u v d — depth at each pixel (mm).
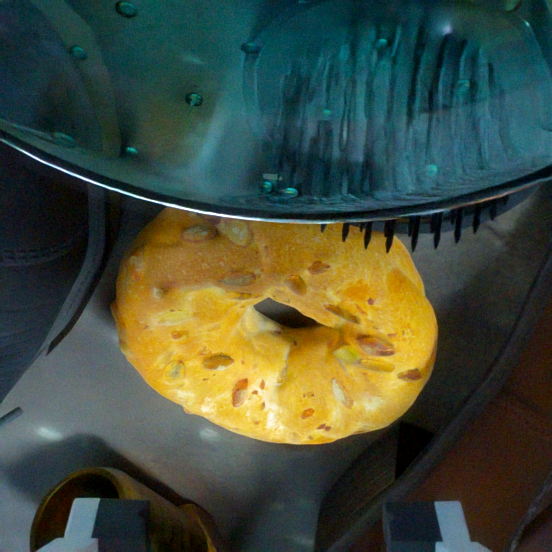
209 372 360
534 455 323
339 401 360
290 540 464
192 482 449
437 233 306
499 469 337
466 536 244
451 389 386
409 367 343
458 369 379
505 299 355
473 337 368
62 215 324
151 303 341
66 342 406
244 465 436
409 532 246
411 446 396
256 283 330
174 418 424
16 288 332
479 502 339
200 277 331
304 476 434
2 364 353
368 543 388
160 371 360
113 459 449
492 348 369
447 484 362
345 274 326
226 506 456
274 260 325
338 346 343
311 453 424
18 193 310
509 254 342
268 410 368
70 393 425
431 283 356
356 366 346
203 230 329
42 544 427
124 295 348
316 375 360
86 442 444
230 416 369
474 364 376
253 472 438
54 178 315
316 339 361
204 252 328
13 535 500
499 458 340
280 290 335
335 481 432
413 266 339
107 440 441
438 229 307
